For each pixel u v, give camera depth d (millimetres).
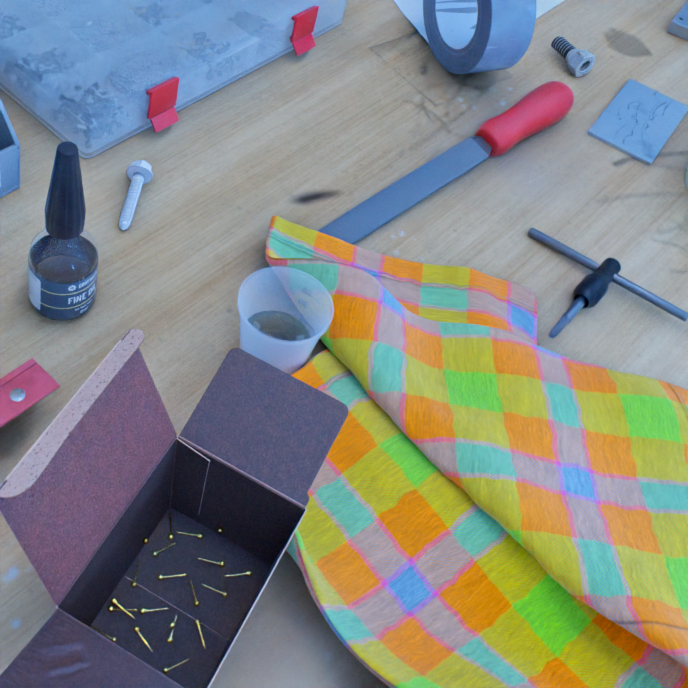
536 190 725
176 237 649
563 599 501
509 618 493
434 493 526
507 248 680
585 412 568
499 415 553
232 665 467
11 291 601
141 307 606
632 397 578
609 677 481
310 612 489
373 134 745
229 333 600
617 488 535
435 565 507
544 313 644
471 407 555
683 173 760
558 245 679
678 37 891
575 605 502
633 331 643
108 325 593
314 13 781
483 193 716
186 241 647
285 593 494
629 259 688
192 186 683
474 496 517
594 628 496
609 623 499
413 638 477
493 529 516
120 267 625
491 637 486
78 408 416
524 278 663
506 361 585
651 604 477
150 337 591
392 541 513
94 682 397
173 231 652
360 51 816
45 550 414
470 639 482
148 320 599
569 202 721
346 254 645
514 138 734
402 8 866
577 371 596
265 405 492
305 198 688
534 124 747
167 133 717
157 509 500
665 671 484
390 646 469
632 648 492
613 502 527
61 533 422
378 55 815
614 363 622
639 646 492
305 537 510
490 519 520
